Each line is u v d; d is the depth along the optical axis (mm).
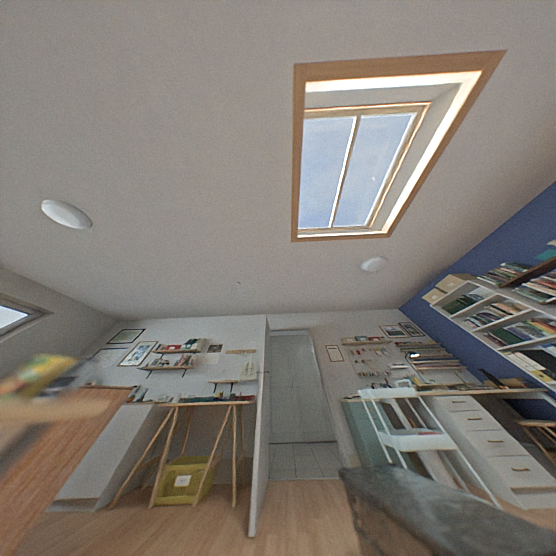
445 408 1406
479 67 868
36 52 804
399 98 1112
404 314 3162
